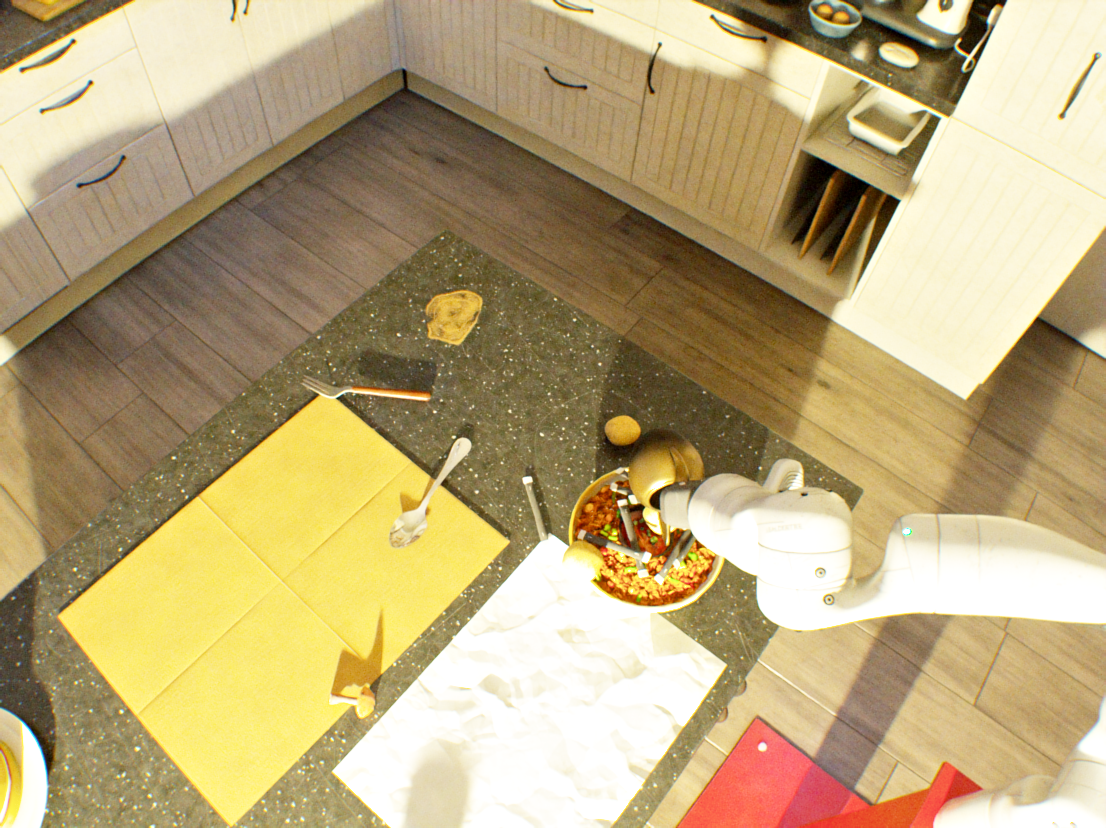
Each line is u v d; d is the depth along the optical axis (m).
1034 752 1.770
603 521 1.031
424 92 3.107
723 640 1.009
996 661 1.902
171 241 2.643
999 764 1.756
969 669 1.891
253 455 1.138
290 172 2.850
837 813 1.690
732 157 2.272
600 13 2.218
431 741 0.929
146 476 1.116
